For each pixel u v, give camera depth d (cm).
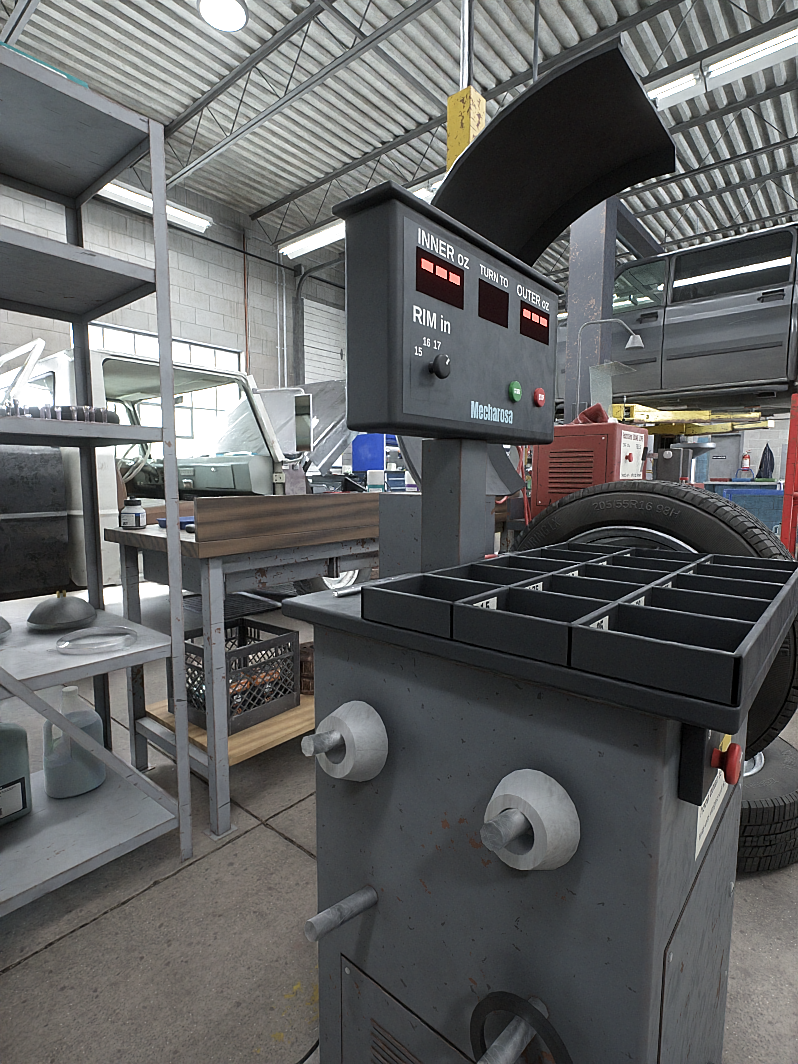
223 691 157.9
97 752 130.7
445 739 65.0
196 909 133.8
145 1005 109.5
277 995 111.7
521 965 60.6
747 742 99.4
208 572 151.7
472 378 81.9
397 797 71.0
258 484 365.7
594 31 431.2
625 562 92.3
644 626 56.4
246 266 741.1
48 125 131.2
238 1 339.7
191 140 576.7
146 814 148.6
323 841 81.8
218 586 154.2
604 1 404.1
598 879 53.9
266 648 185.4
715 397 563.3
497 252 83.9
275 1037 103.3
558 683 50.7
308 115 538.2
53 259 126.3
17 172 151.6
